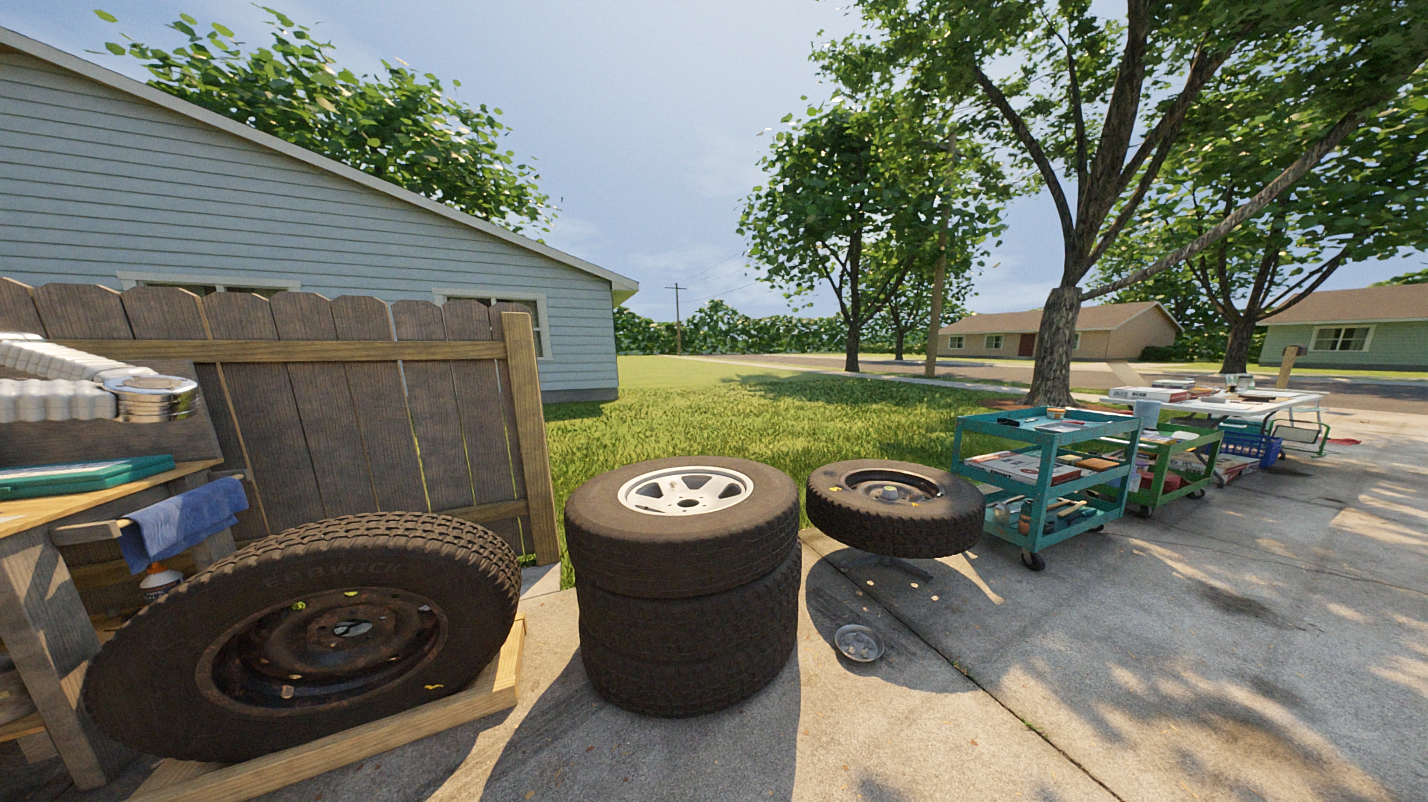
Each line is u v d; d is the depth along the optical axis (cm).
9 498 84.8
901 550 129.5
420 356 138.9
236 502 112.3
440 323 142.7
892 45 447.0
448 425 149.8
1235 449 333.8
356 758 88.2
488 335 150.1
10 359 65.9
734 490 131.4
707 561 88.7
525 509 164.3
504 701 100.6
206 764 82.1
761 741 92.9
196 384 71.1
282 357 123.6
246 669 85.6
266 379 125.8
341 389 134.3
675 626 90.4
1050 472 151.6
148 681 74.3
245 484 128.4
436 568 92.0
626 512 99.9
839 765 87.6
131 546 88.9
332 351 128.5
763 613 98.5
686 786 83.4
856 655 117.5
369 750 89.1
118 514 94.5
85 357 69.4
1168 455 196.0
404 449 145.3
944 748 91.3
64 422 102.0
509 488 163.7
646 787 83.2
